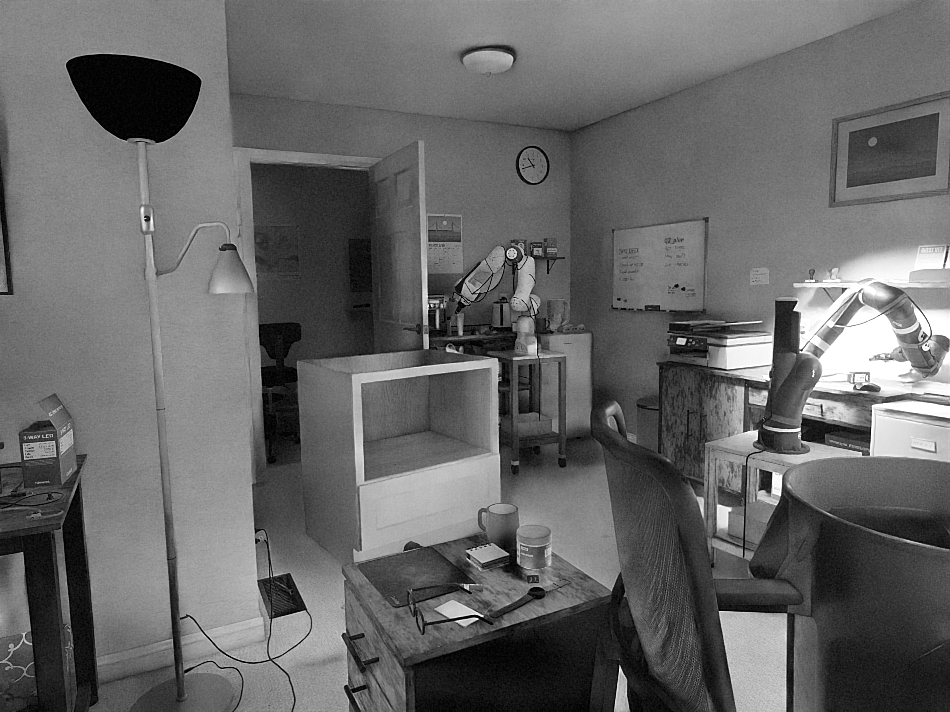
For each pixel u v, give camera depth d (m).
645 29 3.010
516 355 3.976
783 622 2.226
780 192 3.422
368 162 4.306
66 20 1.763
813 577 1.247
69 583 1.781
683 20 2.912
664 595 0.664
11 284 1.743
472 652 1.155
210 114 1.953
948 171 2.680
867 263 3.031
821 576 1.223
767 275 3.526
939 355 2.555
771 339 3.426
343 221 5.680
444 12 2.784
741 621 2.237
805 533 1.234
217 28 1.941
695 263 3.970
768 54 3.376
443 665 1.129
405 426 3.383
